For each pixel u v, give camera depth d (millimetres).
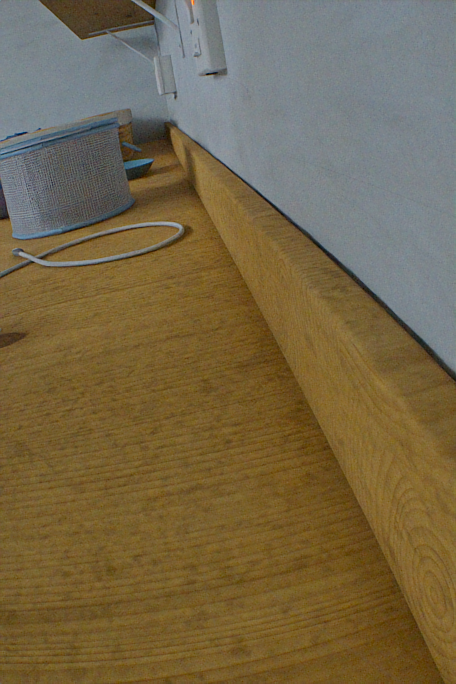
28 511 175
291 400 217
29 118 1482
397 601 123
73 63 1421
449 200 103
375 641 113
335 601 128
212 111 466
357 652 112
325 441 190
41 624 129
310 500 165
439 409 103
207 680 110
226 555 149
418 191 117
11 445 214
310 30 153
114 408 231
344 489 167
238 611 130
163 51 1122
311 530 153
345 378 146
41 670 114
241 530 158
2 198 729
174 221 521
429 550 100
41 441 215
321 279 174
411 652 108
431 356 131
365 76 125
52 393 250
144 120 1564
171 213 557
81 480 189
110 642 123
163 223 505
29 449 210
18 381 267
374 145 134
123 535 161
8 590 142
